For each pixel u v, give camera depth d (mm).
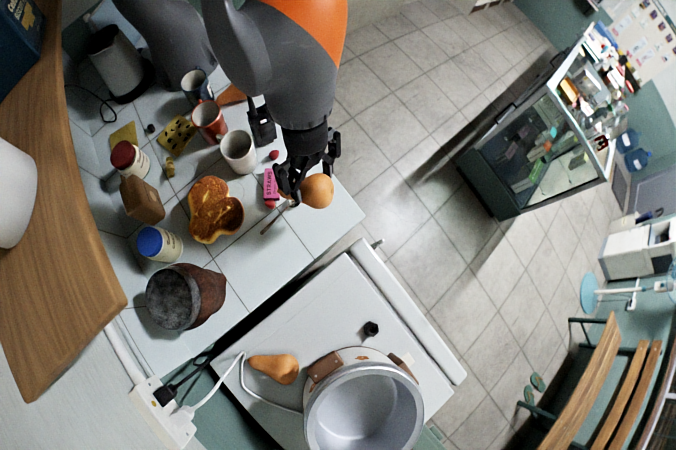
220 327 557
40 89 174
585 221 1784
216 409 466
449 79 1865
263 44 224
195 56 617
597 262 1714
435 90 1811
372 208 1534
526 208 1269
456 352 1400
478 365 1393
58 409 142
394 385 521
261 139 626
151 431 262
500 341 1444
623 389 808
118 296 155
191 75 605
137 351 357
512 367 1411
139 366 347
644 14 977
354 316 601
